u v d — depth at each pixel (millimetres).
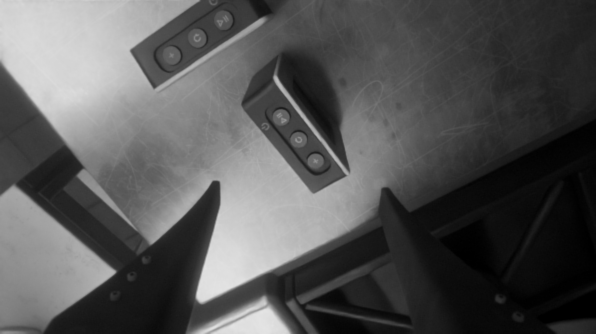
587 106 346
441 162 361
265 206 372
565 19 318
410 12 313
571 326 273
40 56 316
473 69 331
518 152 400
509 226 509
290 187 365
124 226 1416
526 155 402
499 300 118
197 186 362
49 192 496
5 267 500
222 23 236
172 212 371
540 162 385
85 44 313
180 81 327
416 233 155
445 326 115
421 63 328
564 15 317
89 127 338
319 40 318
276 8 309
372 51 323
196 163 354
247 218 376
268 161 355
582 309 545
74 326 102
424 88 335
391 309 553
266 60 323
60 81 323
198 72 325
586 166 364
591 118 389
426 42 322
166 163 353
